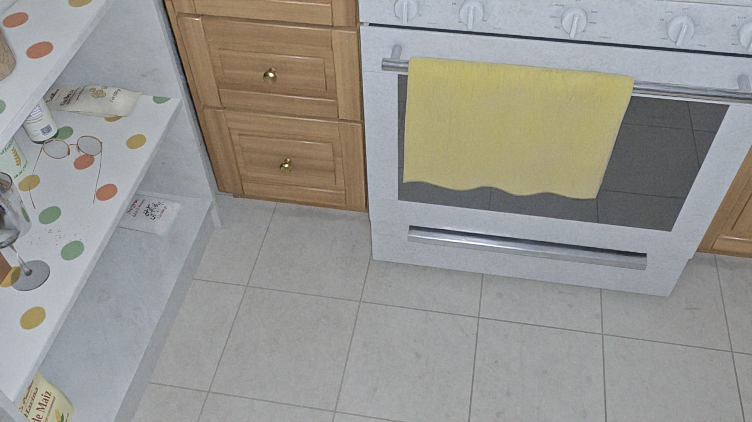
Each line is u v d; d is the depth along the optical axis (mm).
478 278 1831
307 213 1992
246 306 1787
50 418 1385
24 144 1517
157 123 1553
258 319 1761
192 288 1828
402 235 1724
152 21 1456
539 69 1210
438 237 1660
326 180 1780
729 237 1683
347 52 1463
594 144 1285
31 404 1362
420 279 1833
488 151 1358
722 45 1183
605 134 1265
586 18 1172
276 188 1835
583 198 1417
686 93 1187
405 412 1589
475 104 1265
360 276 1843
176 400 1620
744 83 1194
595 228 1569
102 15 1242
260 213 1996
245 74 1559
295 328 1741
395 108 1404
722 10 1136
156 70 1557
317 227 1957
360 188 1778
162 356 1697
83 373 1537
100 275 1713
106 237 1346
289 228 1957
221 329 1744
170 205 1815
